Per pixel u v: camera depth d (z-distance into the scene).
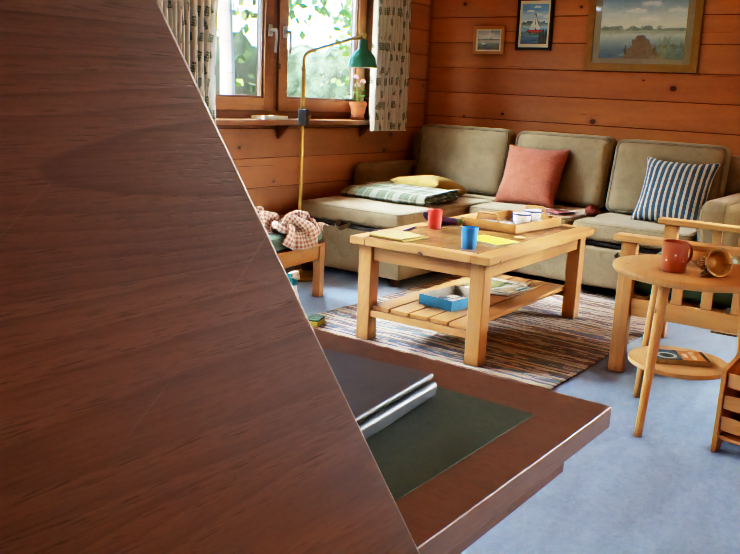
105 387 0.280
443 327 3.339
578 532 2.045
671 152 4.726
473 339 3.255
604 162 4.972
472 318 3.243
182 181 0.292
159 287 0.292
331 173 5.377
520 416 0.753
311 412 0.374
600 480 2.337
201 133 0.296
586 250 4.554
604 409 0.782
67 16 0.246
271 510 0.363
